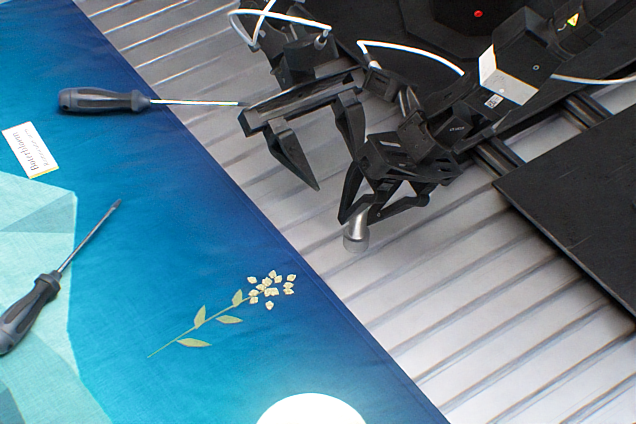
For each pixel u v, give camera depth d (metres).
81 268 1.230
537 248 1.268
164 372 1.146
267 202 1.304
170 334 1.177
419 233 1.278
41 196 1.297
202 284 1.221
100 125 1.375
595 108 1.377
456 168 1.232
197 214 1.286
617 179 1.291
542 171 1.297
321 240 1.269
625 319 1.207
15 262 1.233
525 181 1.286
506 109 1.124
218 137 1.371
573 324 1.206
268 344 1.172
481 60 1.119
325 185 1.322
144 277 1.225
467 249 1.264
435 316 1.202
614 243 1.229
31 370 1.144
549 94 1.382
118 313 1.193
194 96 1.422
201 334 1.178
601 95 1.453
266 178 1.327
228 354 1.162
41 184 1.309
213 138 1.368
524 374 1.158
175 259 1.242
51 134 1.362
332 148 1.362
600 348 1.182
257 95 1.430
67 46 1.467
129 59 1.456
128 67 1.444
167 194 1.304
